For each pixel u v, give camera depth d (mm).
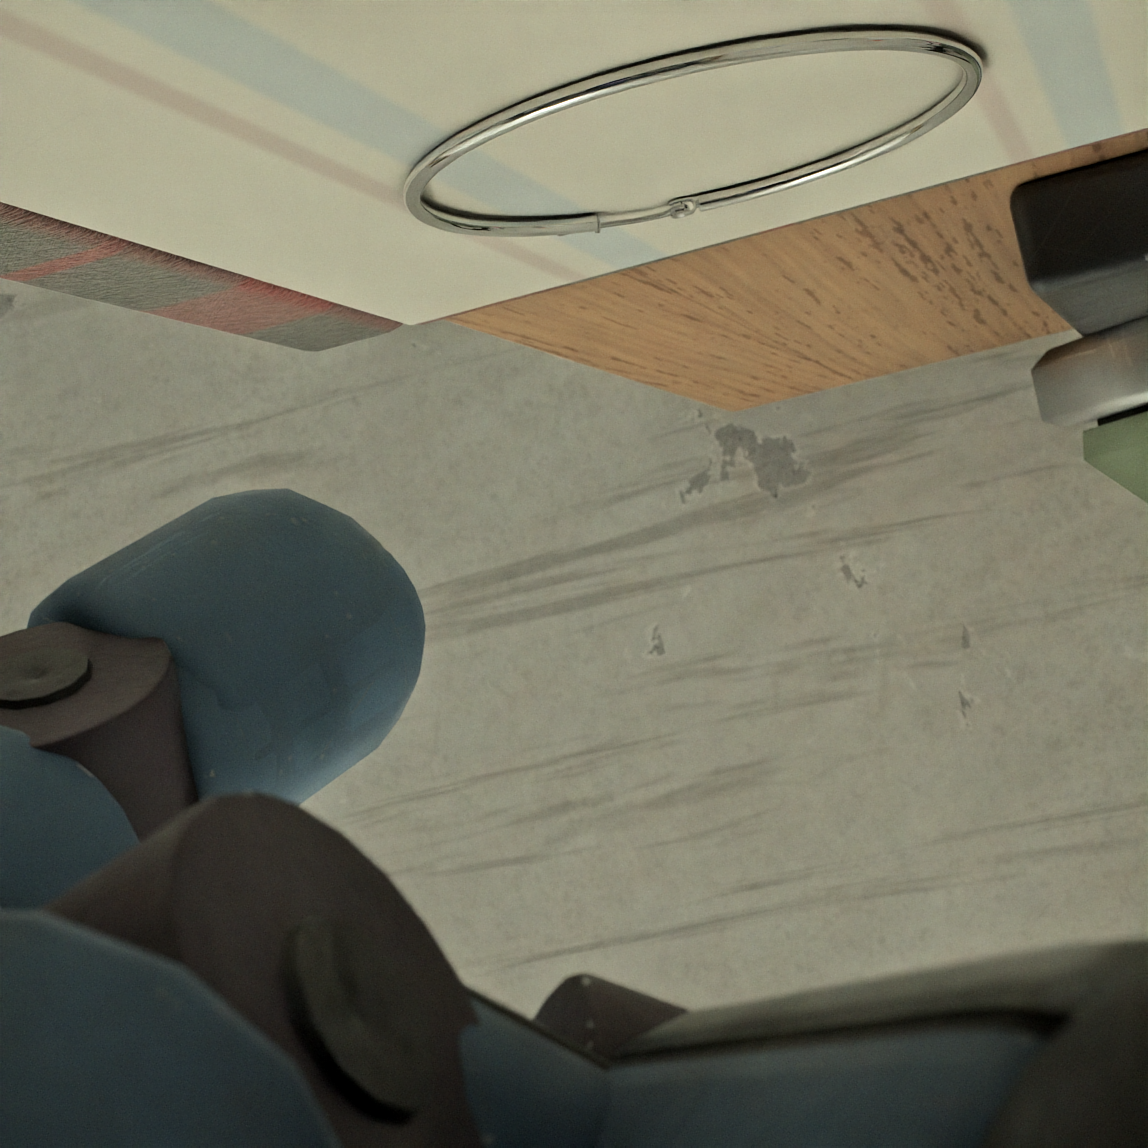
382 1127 64
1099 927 558
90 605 137
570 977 91
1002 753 565
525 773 601
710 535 587
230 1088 55
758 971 583
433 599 609
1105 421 414
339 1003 65
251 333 300
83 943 57
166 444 632
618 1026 85
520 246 271
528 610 601
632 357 440
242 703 136
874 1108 52
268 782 139
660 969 591
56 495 642
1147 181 340
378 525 614
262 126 199
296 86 190
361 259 260
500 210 250
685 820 589
